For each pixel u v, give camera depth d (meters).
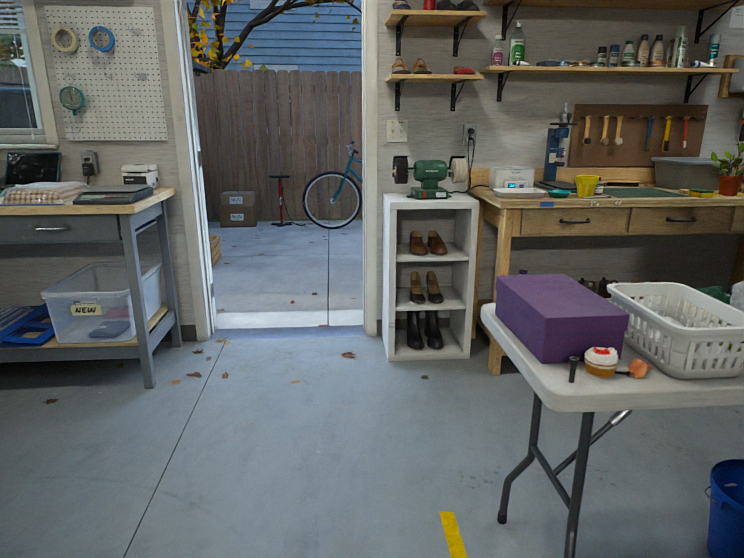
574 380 1.047
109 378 2.610
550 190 2.484
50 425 2.209
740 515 1.412
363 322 3.194
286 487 1.841
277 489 1.831
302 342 3.038
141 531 1.642
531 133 2.858
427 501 1.775
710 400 1.036
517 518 1.701
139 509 1.735
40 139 2.722
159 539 1.611
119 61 2.563
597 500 1.782
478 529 1.654
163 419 2.255
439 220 2.963
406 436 2.139
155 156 2.733
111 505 1.753
